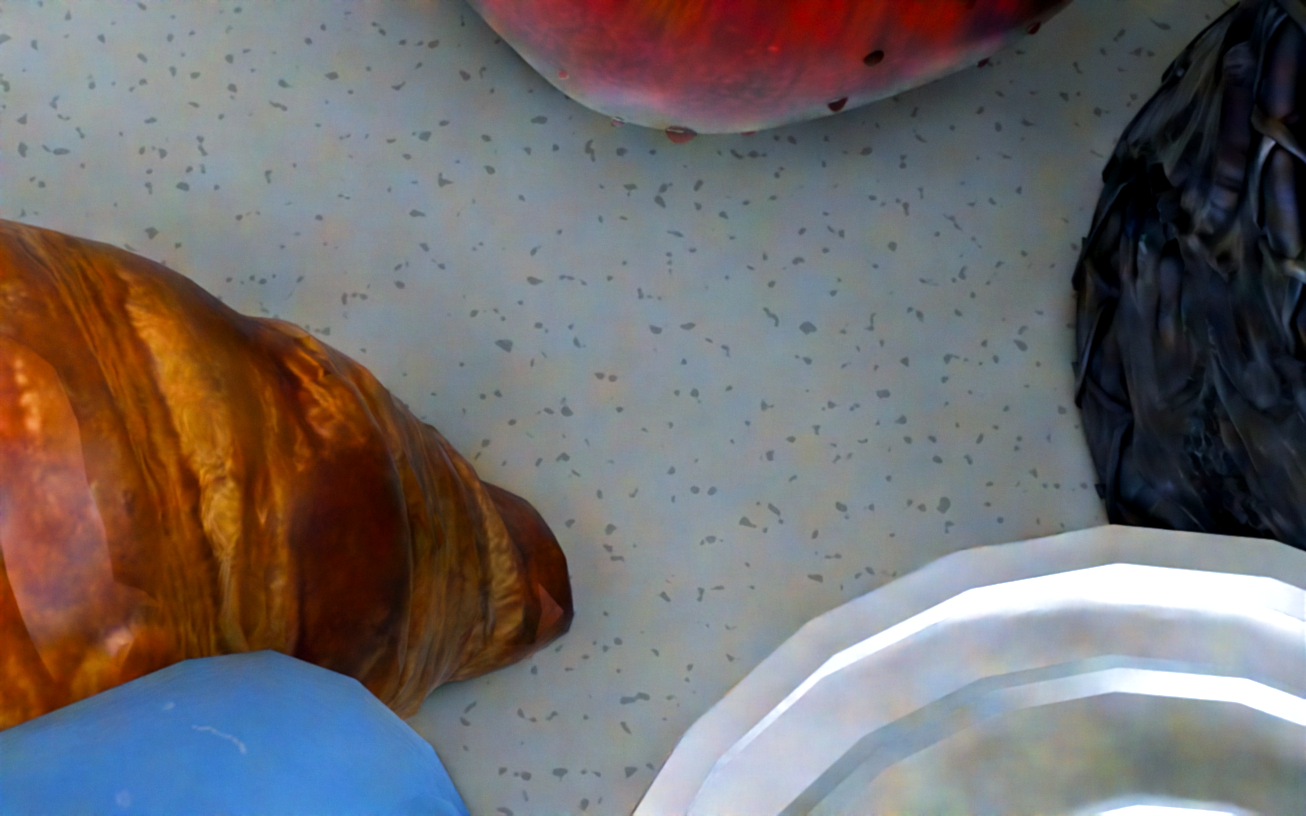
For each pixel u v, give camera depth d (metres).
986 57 0.327
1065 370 0.350
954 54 0.317
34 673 0.280
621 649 0.331
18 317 0.283
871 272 0.349
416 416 0.335
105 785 0.101
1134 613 0.225
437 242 0.341
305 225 0.339
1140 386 0.336
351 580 0.296
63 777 0.102
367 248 0.339
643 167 0.348
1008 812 0.219
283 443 0.293
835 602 0.337
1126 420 0.342
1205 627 0.226
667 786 0.212
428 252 0.340
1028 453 0.346
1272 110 0.308
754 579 0.336
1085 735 0.222
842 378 0.345
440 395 0.336
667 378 0.341
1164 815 0.221
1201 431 0.327
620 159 0.348
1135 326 0.337
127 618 0.282
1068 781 0.221
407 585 0.300
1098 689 0.223
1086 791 0.221
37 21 0.340
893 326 0.348
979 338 0.349
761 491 0.339
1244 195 0.315
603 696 0.329
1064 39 0.362
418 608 0.303
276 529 0.291
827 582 0.338
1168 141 0.342
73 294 0.288
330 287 0.337
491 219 0.343
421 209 0.342
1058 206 0.356
